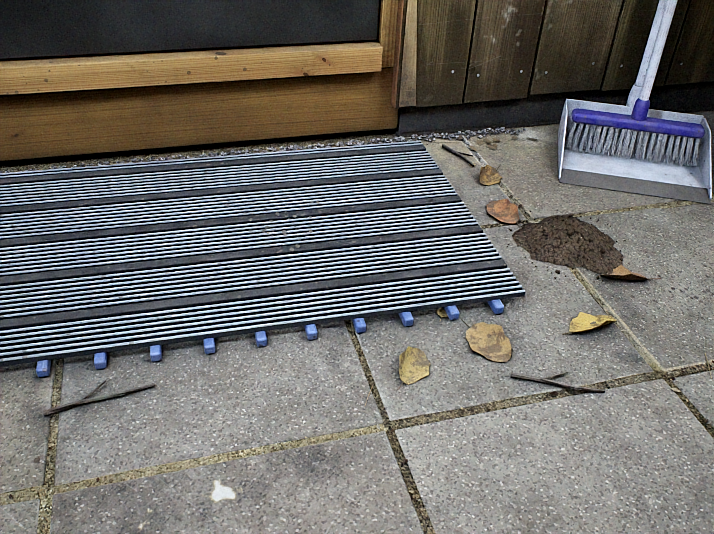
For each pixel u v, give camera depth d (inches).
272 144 52.41
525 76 53.20
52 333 33.28
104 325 33.75
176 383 32.14
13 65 43.48
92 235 39.61
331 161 47.86
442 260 39.25
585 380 33.39
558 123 57.45
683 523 27.35
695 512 27.77
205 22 45.67
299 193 44.50
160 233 40.12
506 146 52.83
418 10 47.89
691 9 53.58
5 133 46.29
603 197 47.32
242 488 27.78
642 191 48.01
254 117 50.32
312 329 34.62
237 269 37.70
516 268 40.40
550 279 39.69
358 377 32.92
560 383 32.76
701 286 39.76
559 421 31.25
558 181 48.83
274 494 27.62
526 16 50.29
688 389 33.23
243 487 27.82
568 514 27.46
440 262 39.32
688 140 51.22
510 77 52.90
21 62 43.92
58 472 28.04
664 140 51.09
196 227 40.88
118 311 34.52
